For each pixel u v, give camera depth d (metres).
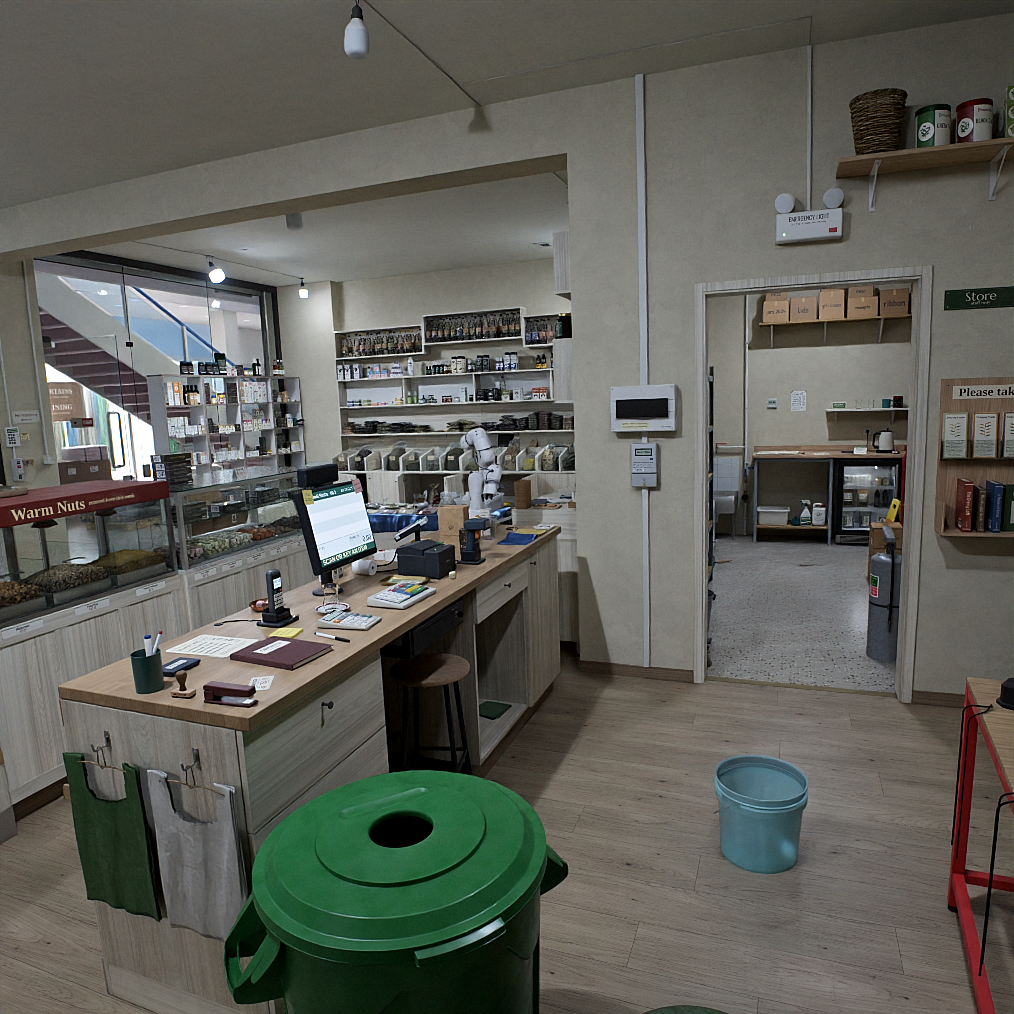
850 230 3.356
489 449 3.686
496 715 3.340
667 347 3.743
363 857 1.343
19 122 3.762
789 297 7.469
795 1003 1.837
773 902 2.220
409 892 1.255
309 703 1.823
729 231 3.547
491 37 3.137
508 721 3.289
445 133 3.983
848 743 3.206
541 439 8.667
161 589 3.428
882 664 4.101
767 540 7.627
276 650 1.964
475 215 6.236
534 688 3.507
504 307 8.588
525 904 1.287
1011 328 3.187
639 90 3.564
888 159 3.065
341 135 4.209
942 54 3.111
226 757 1.621
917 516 3.437
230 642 2.088
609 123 3.665
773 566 6.497
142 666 1.715
